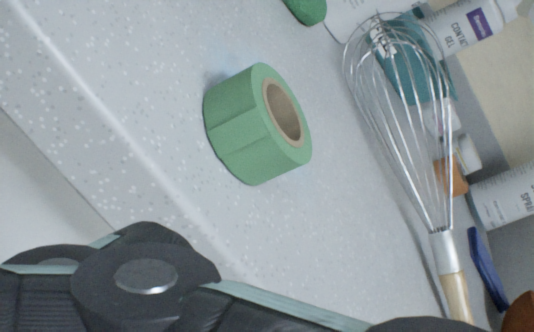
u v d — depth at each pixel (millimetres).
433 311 424
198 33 264
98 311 70
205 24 274
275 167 235
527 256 810
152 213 205
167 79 223
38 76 177
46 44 171
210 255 214
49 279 77
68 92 179
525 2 733
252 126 223
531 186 759
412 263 424
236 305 72
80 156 194
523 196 764
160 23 236
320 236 292
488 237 885
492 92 822
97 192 203
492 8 599
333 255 297
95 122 185
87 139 189
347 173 372
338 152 373
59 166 198
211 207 214
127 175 196
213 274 80
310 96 369
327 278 279
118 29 207
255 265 225
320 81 403
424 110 740
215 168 228
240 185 240
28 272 78
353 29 482
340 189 348
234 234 221
